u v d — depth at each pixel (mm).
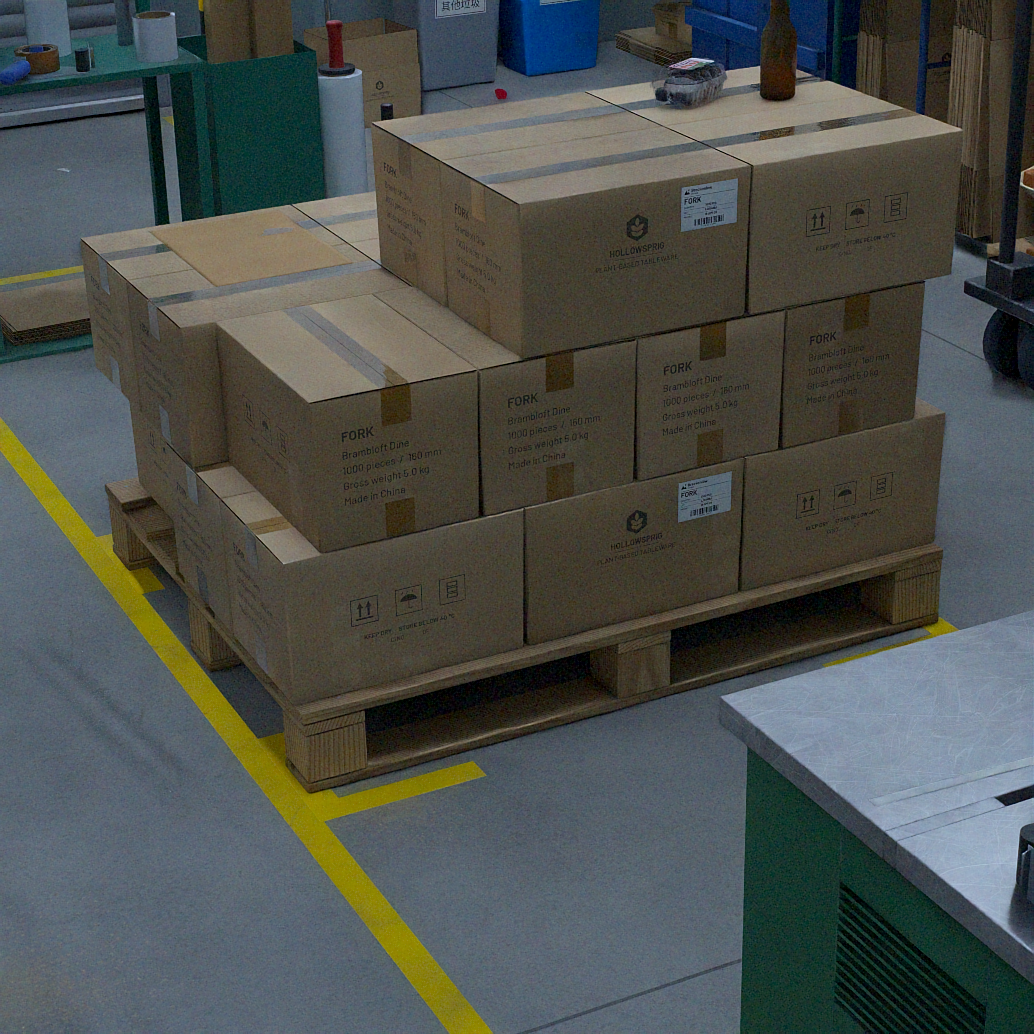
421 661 3489
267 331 3508
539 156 3496
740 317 3525
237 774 3511
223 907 3180
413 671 3489
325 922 3141
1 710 3712
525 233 3288
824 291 3584
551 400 3418
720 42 7345
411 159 3585
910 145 3551
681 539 3635
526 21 7578
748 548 3707
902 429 3762
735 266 3485
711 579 3696
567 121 3686
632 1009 2947
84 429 4832
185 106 5468
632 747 3562
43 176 6658
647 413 3511
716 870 3240
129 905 3189
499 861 3273
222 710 3697
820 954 2148
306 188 5464
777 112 3712
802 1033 2214
